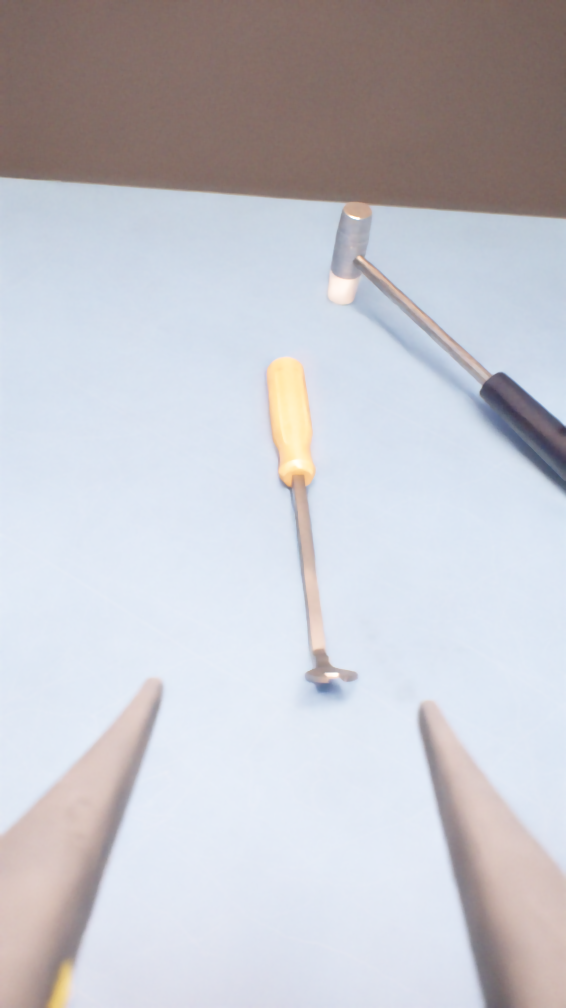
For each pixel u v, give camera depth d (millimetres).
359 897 257
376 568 356
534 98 571
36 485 371
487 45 545
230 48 537
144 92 554
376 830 272
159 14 521
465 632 336
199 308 491
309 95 561
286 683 310
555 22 537
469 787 134
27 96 551
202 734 291
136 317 477
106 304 484
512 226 618
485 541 375
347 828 272
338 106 567
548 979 93
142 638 317
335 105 567
